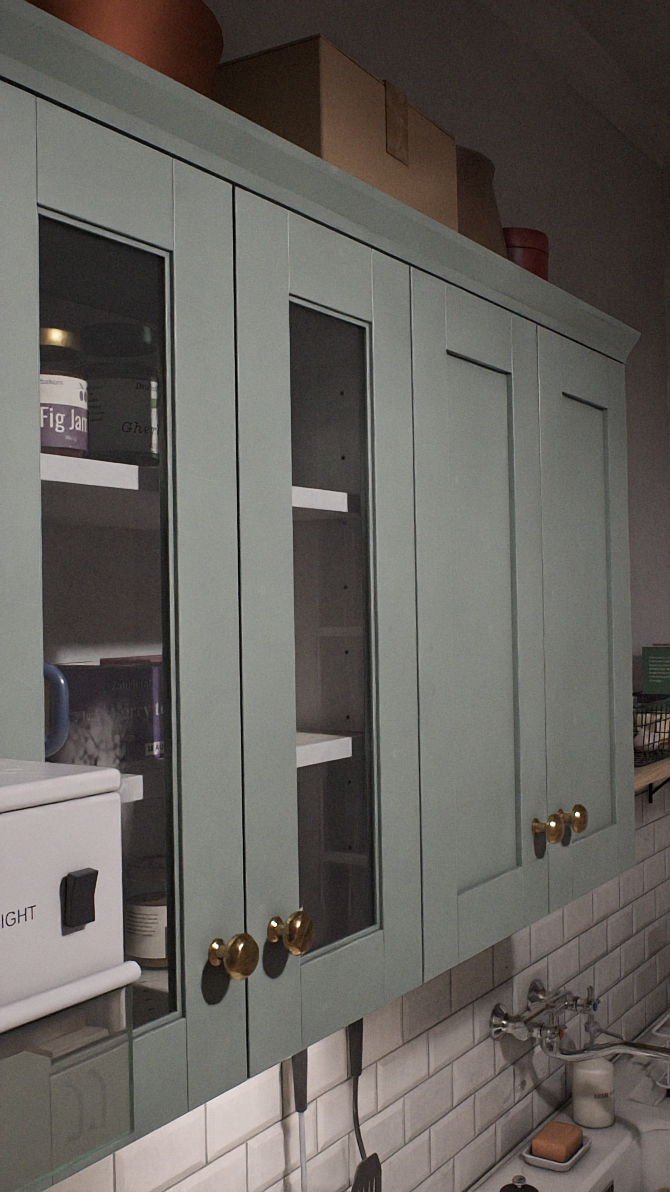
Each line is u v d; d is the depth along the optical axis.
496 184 2.086
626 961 2.499
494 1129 1.968
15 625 0.730
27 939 0.551
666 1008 2.714
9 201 0.734
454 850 1.196
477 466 1.278
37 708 0.743
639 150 2.733
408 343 1.144
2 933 0.539
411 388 1.147
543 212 2.256
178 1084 0.843
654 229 2.805
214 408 0.897
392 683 1.103
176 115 0.849
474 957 1.925
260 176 0.945
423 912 1.142
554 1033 1.911
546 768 1.393
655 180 2.823
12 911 0.544
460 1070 1.873
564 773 1.434
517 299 1.344
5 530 0.726
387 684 1.096
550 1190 1.881
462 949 1.206
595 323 1.517
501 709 1.312
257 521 0.938
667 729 2.376
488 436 1.302
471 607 1.258
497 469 1.319
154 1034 0.824
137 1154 1.261
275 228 0.967
